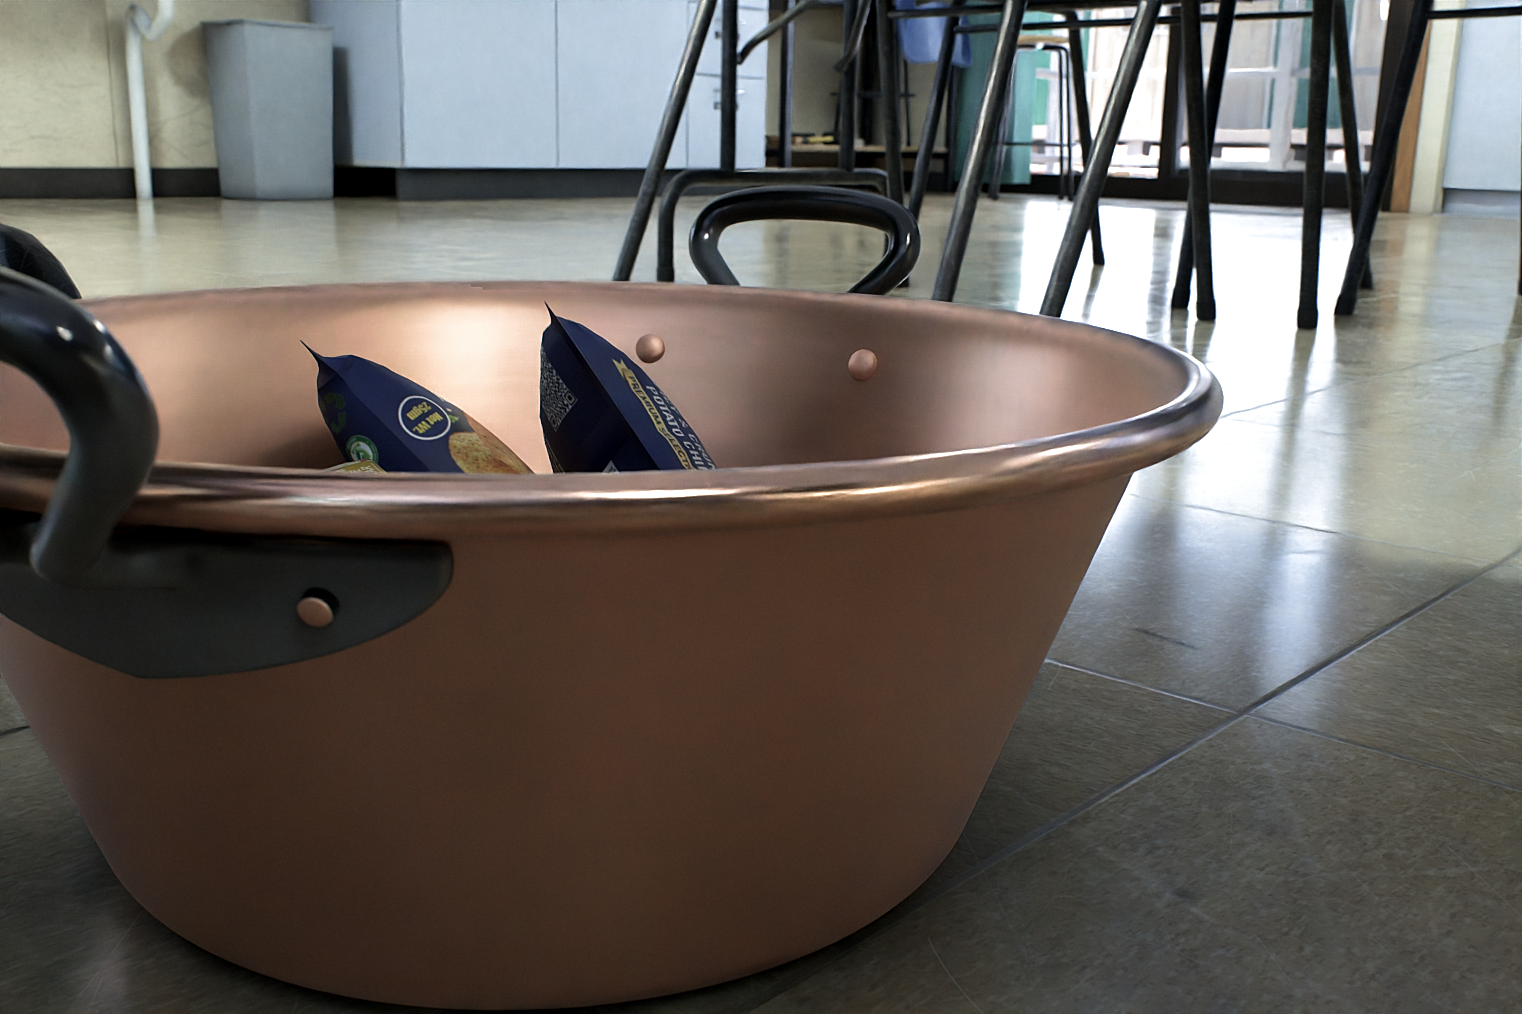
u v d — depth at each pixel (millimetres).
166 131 4442
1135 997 378
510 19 4684
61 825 458
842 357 583
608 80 5017
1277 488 951
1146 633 661
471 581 283
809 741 329
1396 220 4772
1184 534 832
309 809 320
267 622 284
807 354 591
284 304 569
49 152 4209
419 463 486
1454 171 5253
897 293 2127
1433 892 435
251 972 380
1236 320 1882
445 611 286
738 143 5525
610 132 5063
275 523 261
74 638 305
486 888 329
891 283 610
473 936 337
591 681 299
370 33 4509
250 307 560
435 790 312
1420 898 431
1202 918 417
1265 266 2769
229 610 285
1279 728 556
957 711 359
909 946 399
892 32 2067
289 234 3033
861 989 378
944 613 330
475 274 2269
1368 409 1251
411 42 4438
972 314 553
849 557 302
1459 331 1816
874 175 2530
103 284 2003
